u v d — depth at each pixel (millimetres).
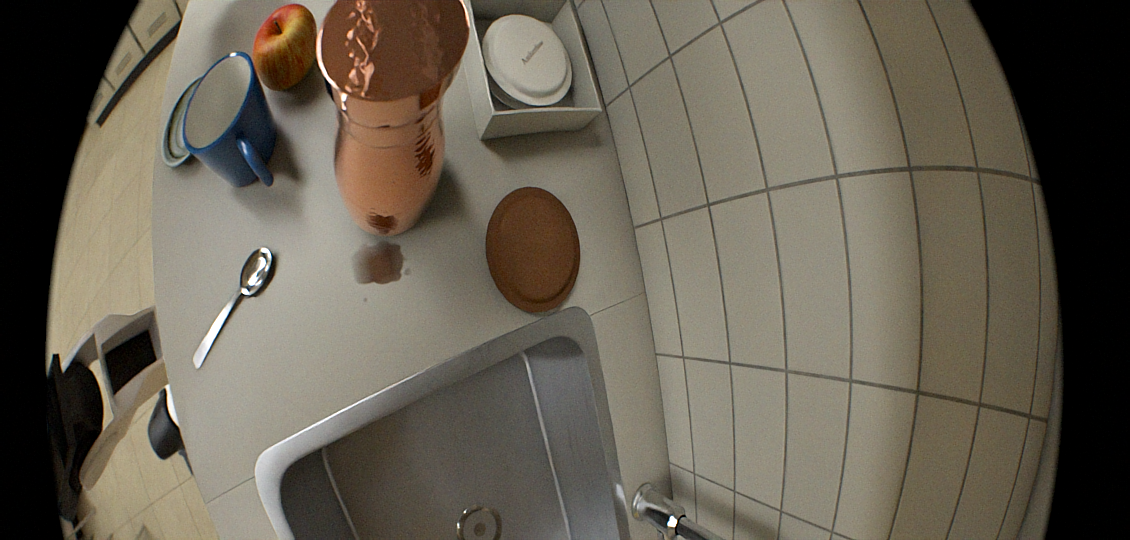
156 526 487
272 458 229
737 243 287
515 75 280
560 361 452
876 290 166
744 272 290
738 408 343
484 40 266
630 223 415
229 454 202
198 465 178
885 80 94
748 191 256
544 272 339
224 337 196
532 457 563
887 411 174
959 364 96
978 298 69
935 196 90
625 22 292
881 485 184
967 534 77
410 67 110
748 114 224
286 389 237
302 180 224
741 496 365
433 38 112
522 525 563
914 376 143
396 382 293
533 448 562
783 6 141
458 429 495
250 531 214
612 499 438
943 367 113
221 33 114
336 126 146
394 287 284
